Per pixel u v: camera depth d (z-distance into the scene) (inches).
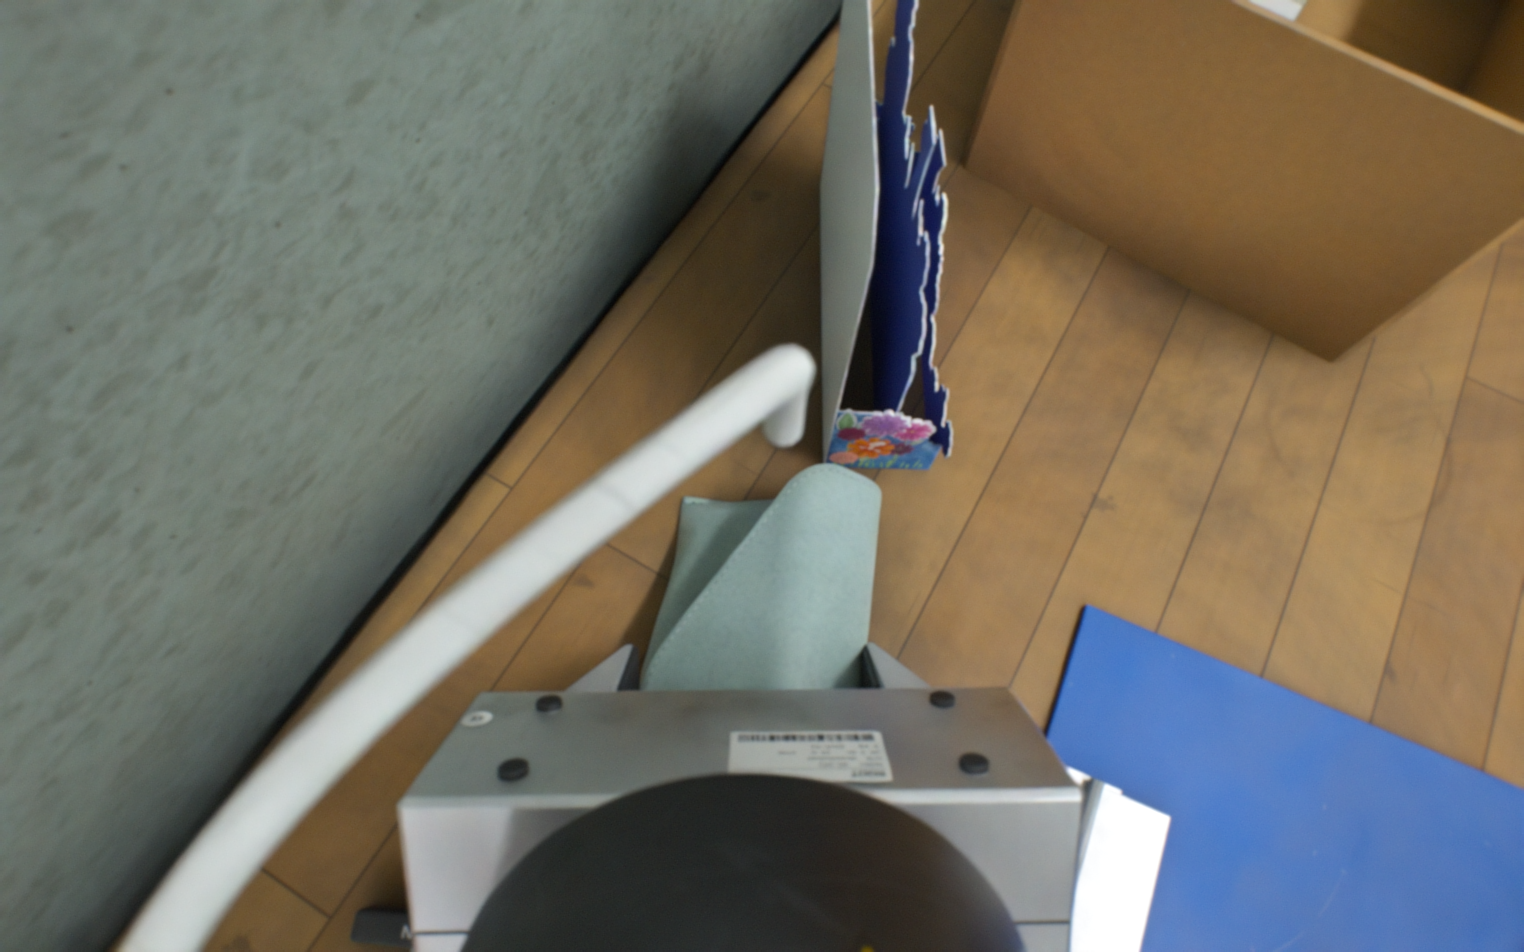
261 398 8.87
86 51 5.84
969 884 4.66
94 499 7.66
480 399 12.87
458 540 12.32
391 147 8.77
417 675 3.00
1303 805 11.25
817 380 13.60
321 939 10.28
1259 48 10.86
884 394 12.38
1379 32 17.10
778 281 14.32
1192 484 13.16
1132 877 10.68
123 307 7.00
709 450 3.41
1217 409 13.70
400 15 8.05
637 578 12.20
